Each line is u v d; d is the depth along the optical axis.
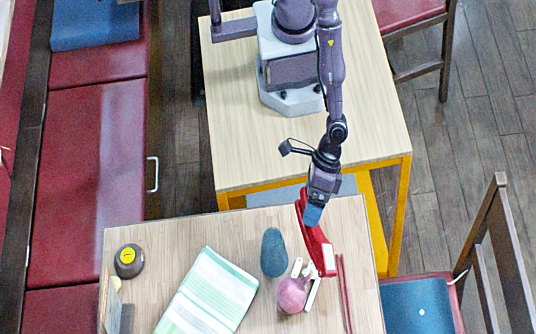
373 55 2.090
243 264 1.802
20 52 2.411
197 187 2.799
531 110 2.863
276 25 1.893
